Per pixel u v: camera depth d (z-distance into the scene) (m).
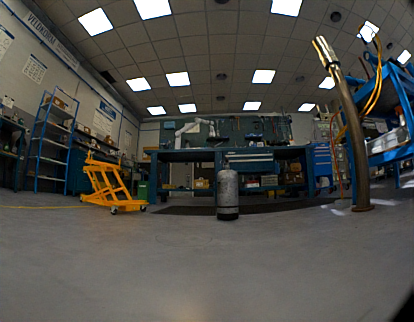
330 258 0.299
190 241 0.711
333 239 0.426
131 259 0.464
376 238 0.247
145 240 0.697
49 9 1.708
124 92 5.075
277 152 2.708
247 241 0.657
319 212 1.001
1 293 0.078
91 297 0.216
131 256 0.490
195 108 6.208
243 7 2.167
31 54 1.824
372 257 0.174
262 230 0.815
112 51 3.283
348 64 2.704
